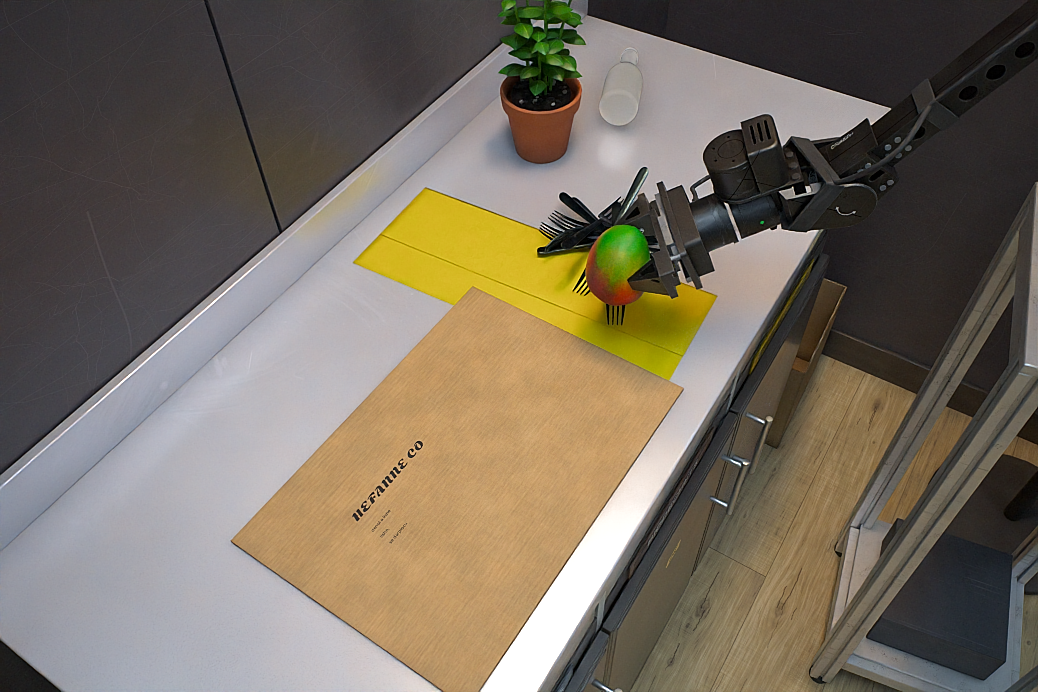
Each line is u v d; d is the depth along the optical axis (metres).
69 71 0.746
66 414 0.899
